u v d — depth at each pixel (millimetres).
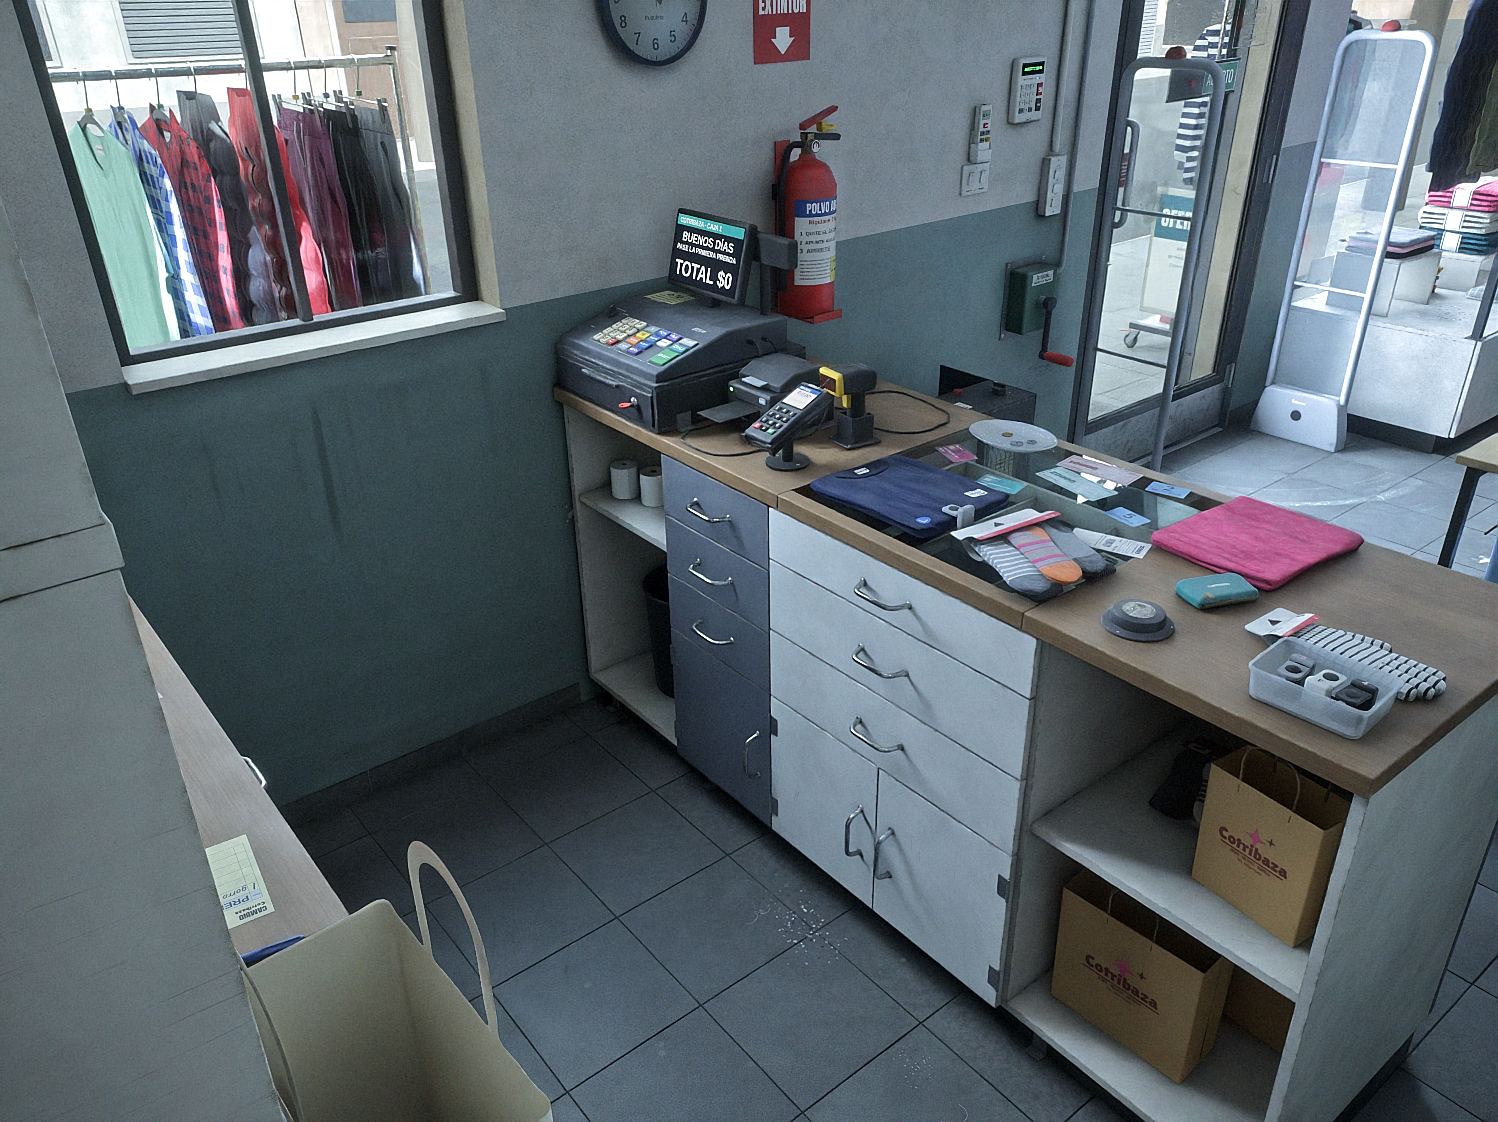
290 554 2490
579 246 2664
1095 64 3571
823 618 2157
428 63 2420
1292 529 1932
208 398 2271
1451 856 1781
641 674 3094
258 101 2249
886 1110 2036
